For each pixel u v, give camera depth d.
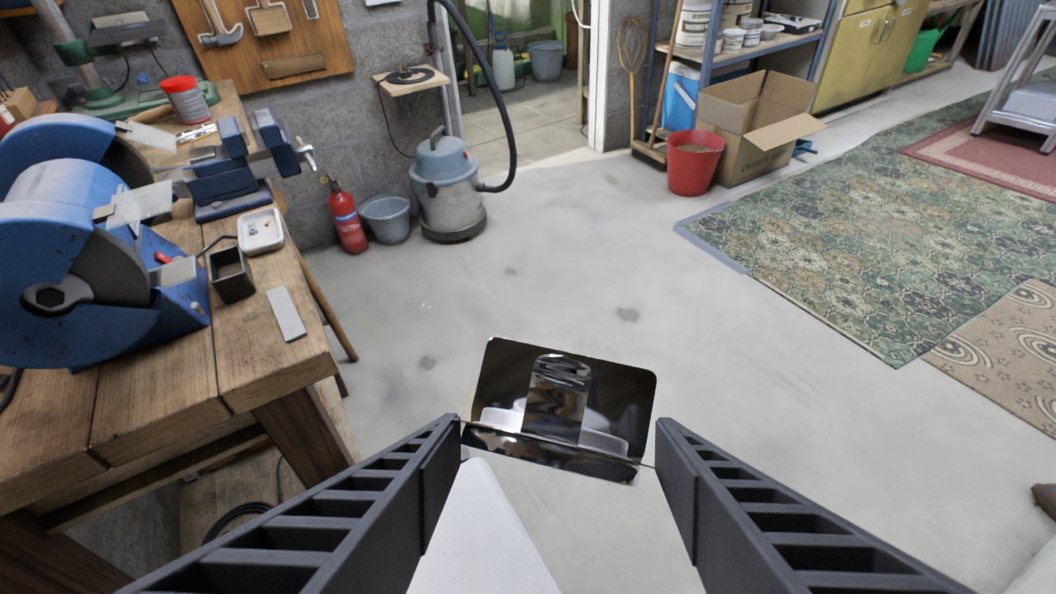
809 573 0.072
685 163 2.355
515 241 2.278
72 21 1.524
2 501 0.487
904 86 3.455
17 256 0.426
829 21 2.655
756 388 1.566
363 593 0.081
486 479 0.481
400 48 2.047
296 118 1.992
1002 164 2.523
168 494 1.239
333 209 2.111
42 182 0.523
